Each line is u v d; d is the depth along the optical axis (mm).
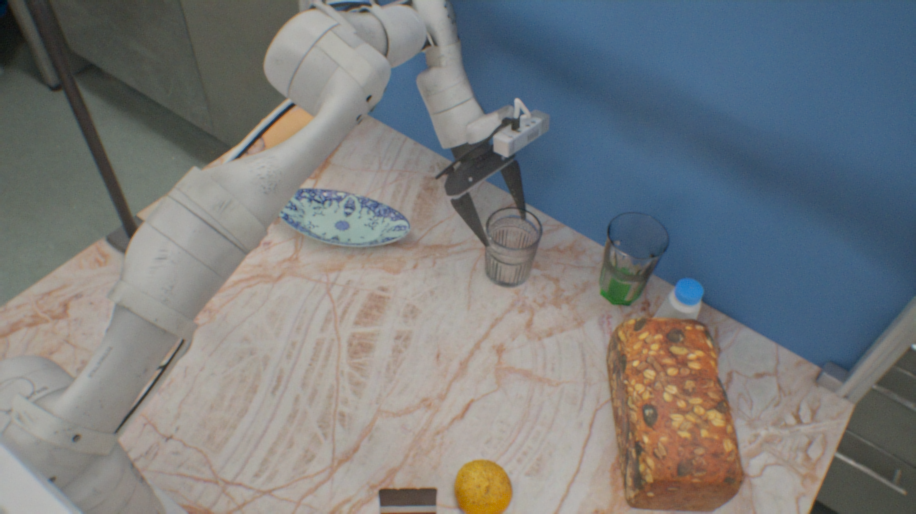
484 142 1006
